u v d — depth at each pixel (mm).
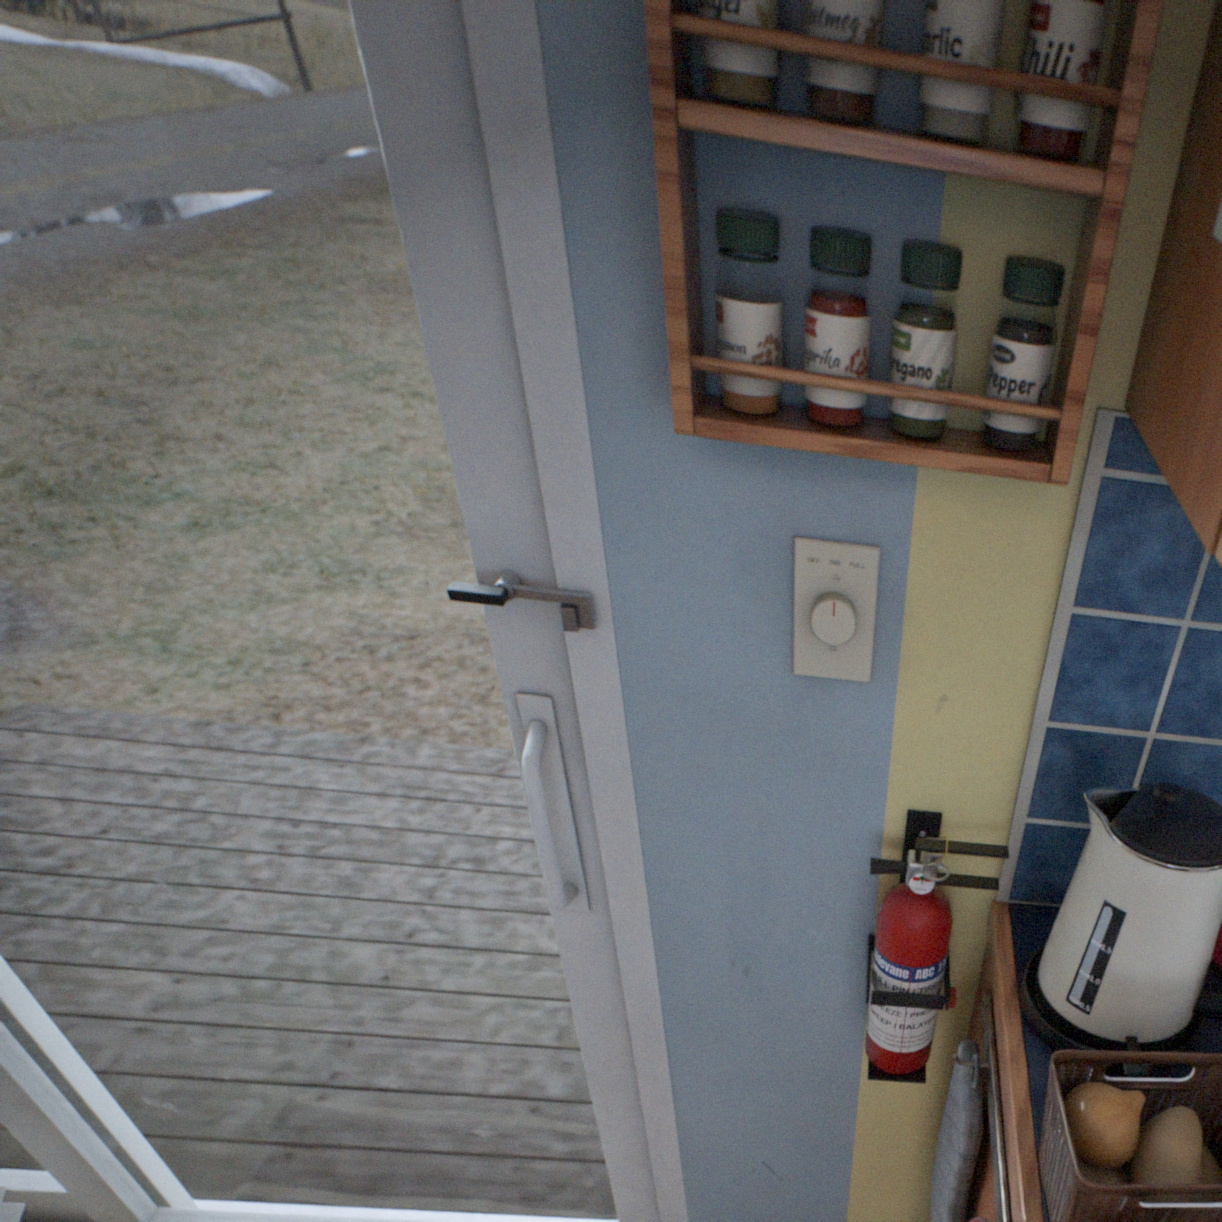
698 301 649
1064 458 679
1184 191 600
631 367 691
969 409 714
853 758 923
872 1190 1456
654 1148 1369
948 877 967
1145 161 615
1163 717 890
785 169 615
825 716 891
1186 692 872
